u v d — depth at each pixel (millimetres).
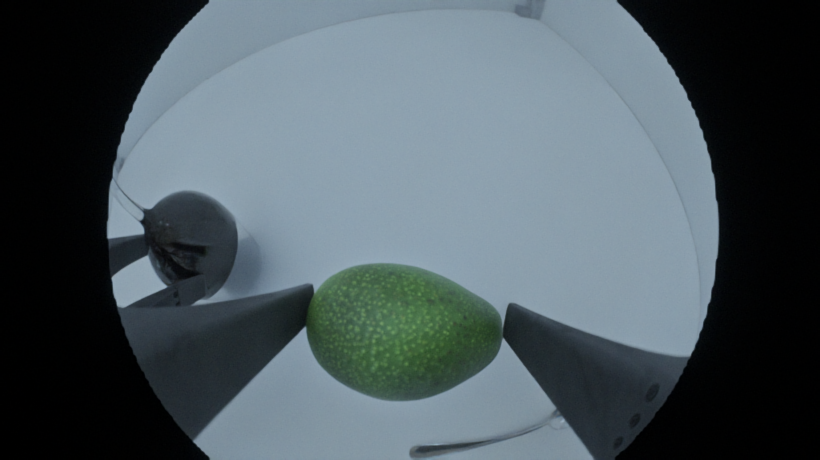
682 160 199
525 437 146
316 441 149
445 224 215
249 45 337
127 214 237
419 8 380
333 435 152
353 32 349
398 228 215
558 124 259
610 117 272
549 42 346
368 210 221
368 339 70
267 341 60
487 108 266
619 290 187
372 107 269
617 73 276
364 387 71
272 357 63
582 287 191
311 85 292
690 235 202
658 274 189
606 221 213
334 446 148
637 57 203
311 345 80
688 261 189
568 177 232
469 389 167
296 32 359
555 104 273
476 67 298
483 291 194
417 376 70
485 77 289
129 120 215
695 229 193
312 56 324
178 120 305
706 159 120
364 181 232
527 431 143
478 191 226
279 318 69
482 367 91
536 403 158
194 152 264
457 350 76
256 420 151
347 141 251
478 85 282
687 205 209
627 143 254
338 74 298
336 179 234
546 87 286
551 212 218
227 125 276
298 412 158
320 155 245
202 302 190
